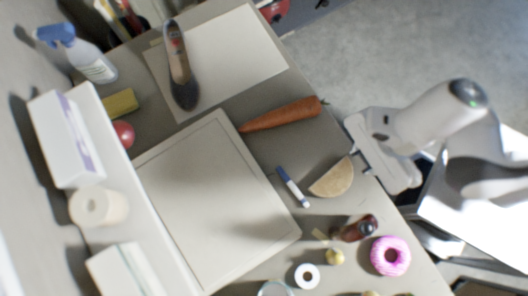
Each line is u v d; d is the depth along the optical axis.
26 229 0.444
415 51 1.956
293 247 0.855
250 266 0.815
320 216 0.875
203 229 0.836
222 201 0.854
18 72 0.672
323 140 0.927
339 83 1.901
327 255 0.821
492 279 1.632
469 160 0.524
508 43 1.977
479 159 0.516
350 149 0.921
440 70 1.926
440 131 0.550
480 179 0.510
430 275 0.837
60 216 0.544
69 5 1.414
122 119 0.941
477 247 1.048
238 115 0.945
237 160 0.881
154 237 0.572
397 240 0.827
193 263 0.816
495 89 1.898
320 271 0.840
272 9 1.695
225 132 0.901
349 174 0.874
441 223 1.044
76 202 0.518
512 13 2.034
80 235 0.572
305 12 1.859
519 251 1.020
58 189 0.585
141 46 1.001
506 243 1.027
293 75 0.976
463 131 0.560
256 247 0.826
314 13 1.857
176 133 0.931
